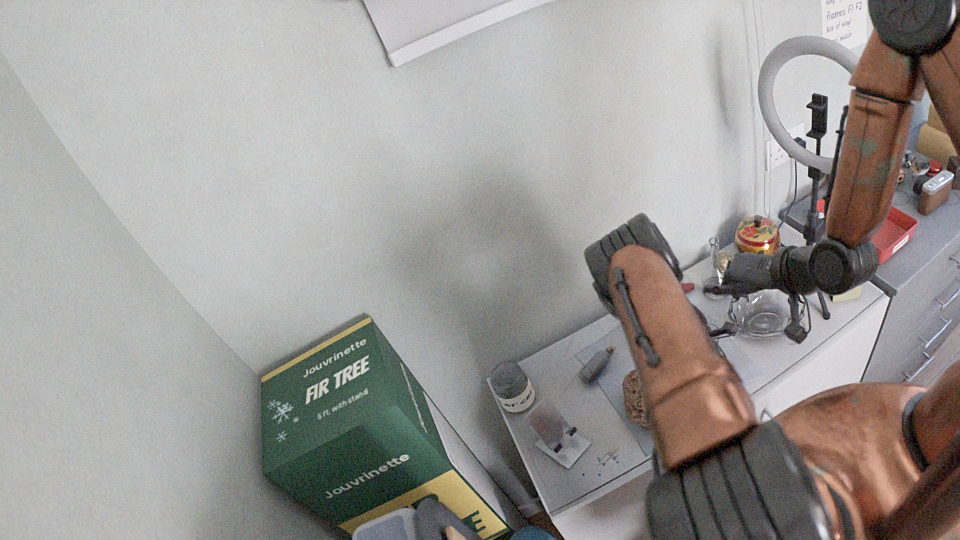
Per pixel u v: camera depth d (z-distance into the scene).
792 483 0.228
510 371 0.966
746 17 0.808
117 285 0.606
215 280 0.790
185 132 0.643
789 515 0.223
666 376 0.346
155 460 0.523
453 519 0.487
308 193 0.764
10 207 0.430
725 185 1.033
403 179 0.803
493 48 0.723
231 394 0.795
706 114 0.910
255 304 0.842
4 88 0.459
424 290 0.940
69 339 0.466
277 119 0.683
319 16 0.619
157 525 0.464
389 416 0.717
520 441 0.947
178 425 0.607
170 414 0.602
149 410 0.560
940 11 0.251
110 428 0.472
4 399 0.335
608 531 0.916
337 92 0.690
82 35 0.507
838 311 0.854
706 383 0.317
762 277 0.579
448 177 0.826
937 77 0.281
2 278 0.387
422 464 0.808
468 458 1.101
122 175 0.638
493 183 0.859
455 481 0.870
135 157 0.633
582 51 0.766
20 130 0.480
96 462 0.423
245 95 0.646
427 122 0.761
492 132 0.804
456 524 0.493
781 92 0.935
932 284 0.928
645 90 0.841
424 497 0.866
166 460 0.544
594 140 0.870
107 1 0.498
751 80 0.895
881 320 0.858
